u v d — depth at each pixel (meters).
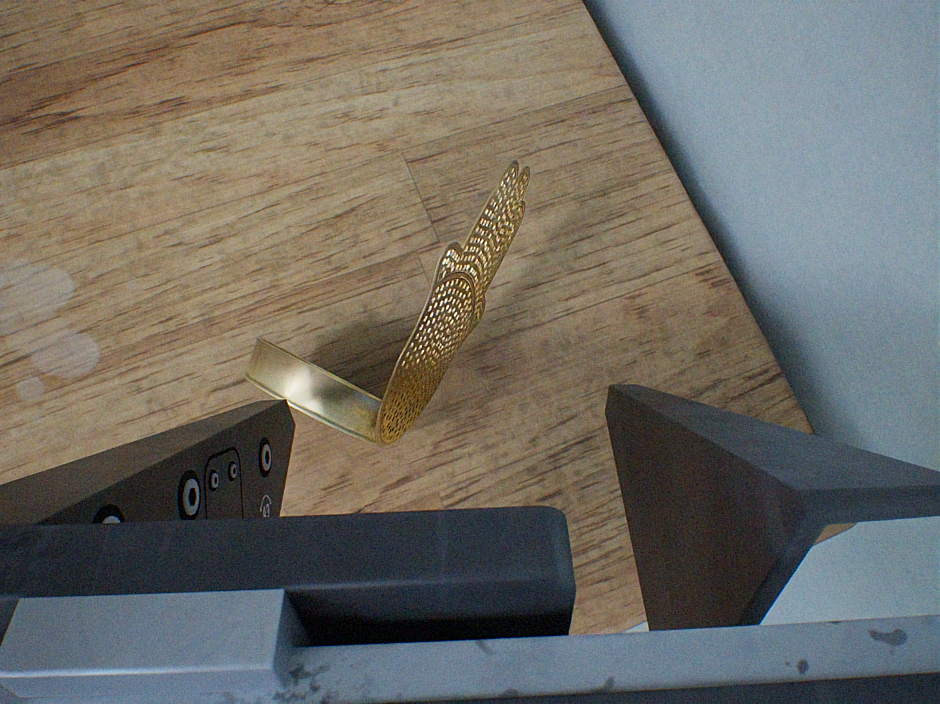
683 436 0.106
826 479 0.072
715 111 0.255
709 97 0.255
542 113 0.262
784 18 0.207
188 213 0.241
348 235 0.242
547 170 0.255
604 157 0.258
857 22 0.182
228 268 0.235
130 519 0.087
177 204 0.242
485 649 0.059
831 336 0.236
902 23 0.170
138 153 0.247
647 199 0.254
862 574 0.265
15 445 0.213
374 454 0.219
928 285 0.190
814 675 0.057
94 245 0.235
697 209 0.290
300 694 0.057
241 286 0.234
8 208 0.237
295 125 0.254
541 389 0.229
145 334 0.227
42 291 0.229
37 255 0.233
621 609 0.209
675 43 0.264
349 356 0.229
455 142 0.256
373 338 0.231
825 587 0.294
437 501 0.216
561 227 0.248
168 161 0.247
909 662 0.057
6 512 0.073
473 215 0.247
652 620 0.130
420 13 0.274
